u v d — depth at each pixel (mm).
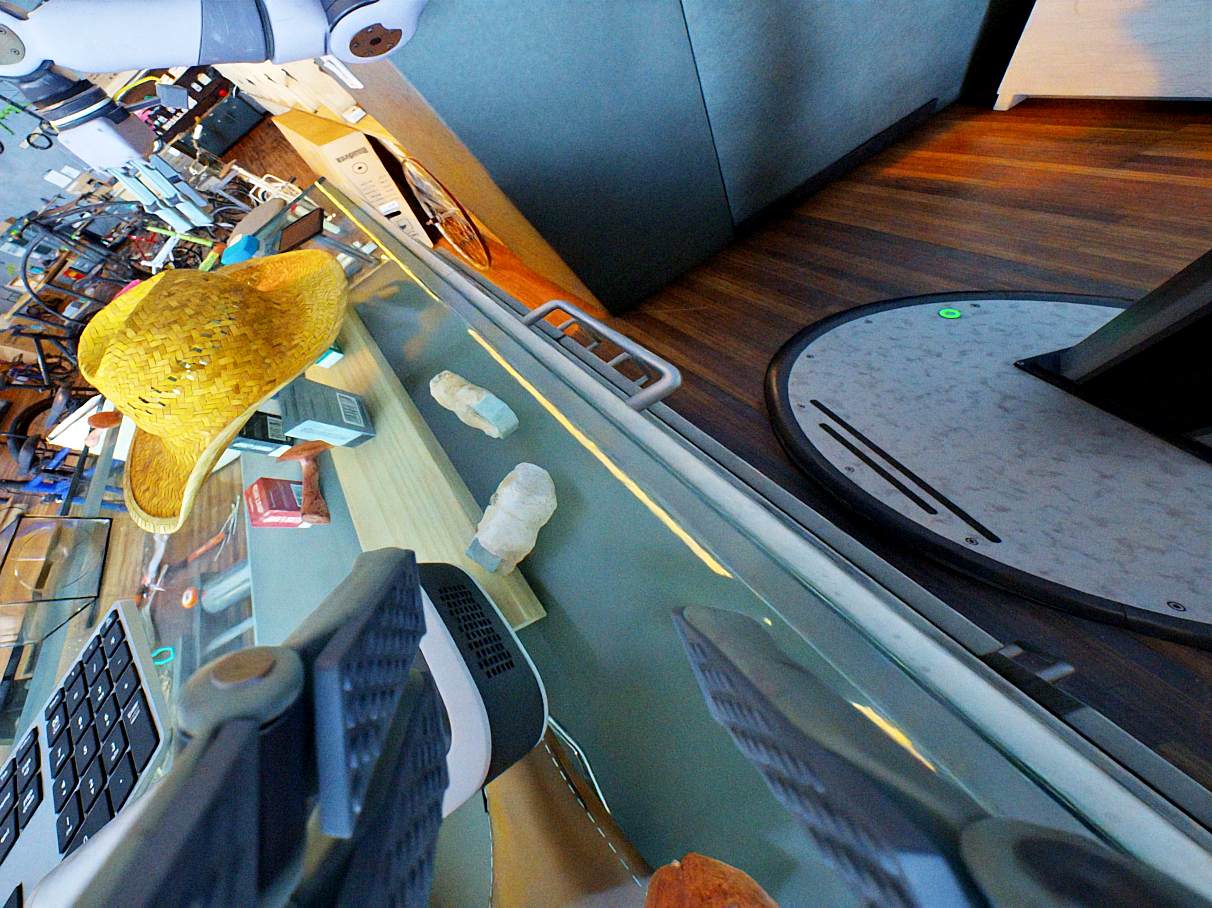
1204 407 401
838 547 286
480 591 160
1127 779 178
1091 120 835
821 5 699
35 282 5176
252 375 351
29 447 1563
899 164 991
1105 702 494
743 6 653
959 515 499
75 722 239
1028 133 882
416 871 54
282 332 382
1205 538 409
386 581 76
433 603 138
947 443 540
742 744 61
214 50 359
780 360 702
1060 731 192
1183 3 647
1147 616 402
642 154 792
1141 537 428
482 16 540
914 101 957
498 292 628
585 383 208
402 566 83
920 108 975
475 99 611
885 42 804
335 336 337
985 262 796
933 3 777
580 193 807
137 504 363
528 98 638
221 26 344
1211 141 723
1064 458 483
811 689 54
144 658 246
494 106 628
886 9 750
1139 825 84
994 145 904
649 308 1131
